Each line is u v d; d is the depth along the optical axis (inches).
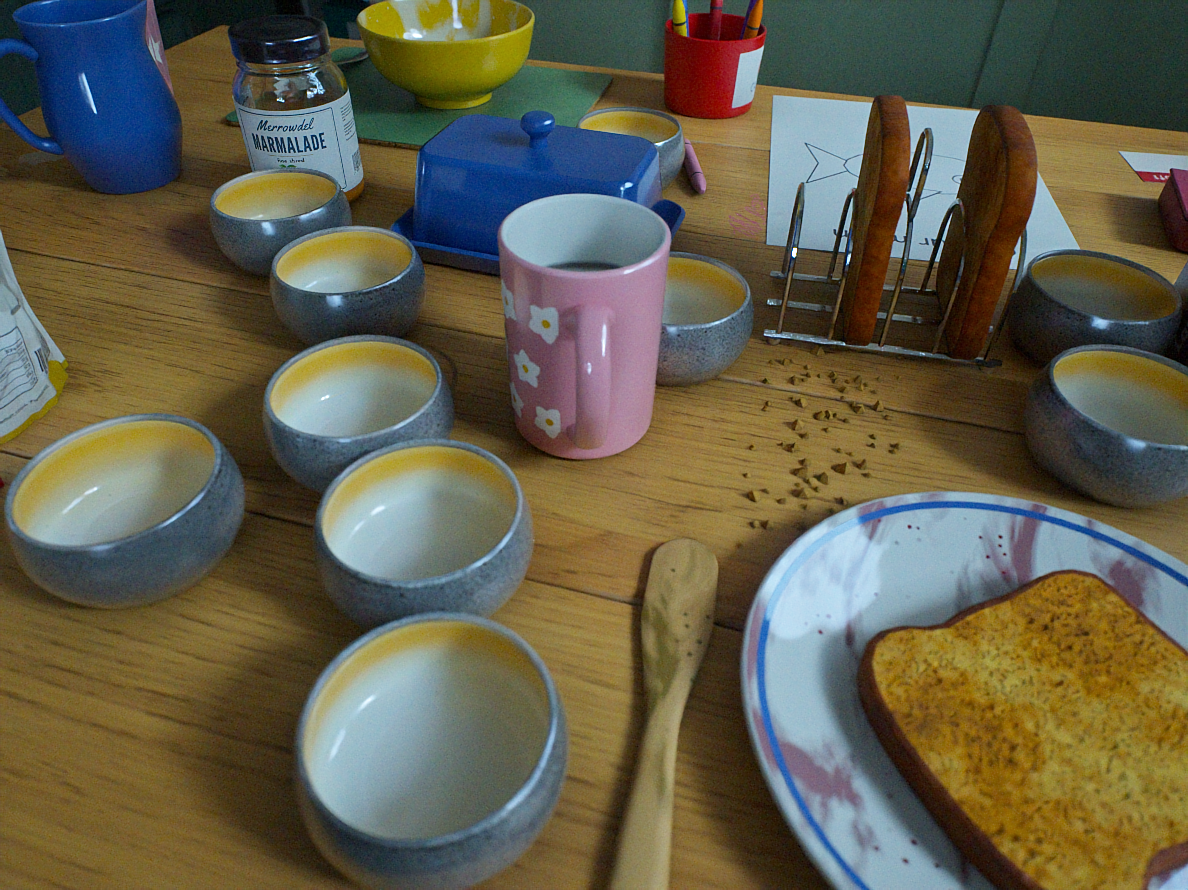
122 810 10.49
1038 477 15.44
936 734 10.58
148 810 10.50
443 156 19.69
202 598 13.00
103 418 16.23
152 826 10.35
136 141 22.43
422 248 20.48
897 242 22.22
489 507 14.05
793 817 9.83
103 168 22.67
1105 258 18.67
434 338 18.50
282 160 21.62
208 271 20.48
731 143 27.20
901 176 15.13
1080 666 11.27
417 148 26.27
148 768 10.91
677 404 16.88
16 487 12.56
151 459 14.50
